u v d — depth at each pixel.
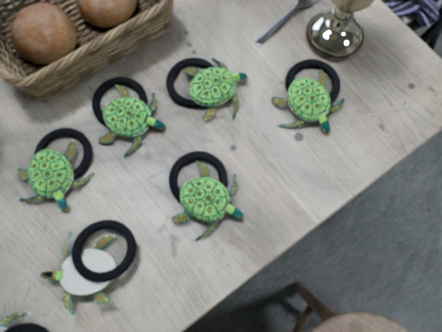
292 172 0.564
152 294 0.517
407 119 0.587
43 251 0.534
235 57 0.621
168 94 0.602
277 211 0.548
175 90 0.594
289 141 0.578
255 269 0.525
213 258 0.530
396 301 1.226
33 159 0.549
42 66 0.609
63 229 0.543
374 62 0.616
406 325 1.205
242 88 0.604
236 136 0.581
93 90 0.605
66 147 0.578
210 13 0.645
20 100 0.601
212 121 0.589
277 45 0.626
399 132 0.581
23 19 0.572
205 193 0.527
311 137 0.580
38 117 0.593
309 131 0.583
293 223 0.543
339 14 0.574
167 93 0.603
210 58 0.620
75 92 0.605
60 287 0.520
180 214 0.537
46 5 0.585
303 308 1.222
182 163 0.560
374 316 0.790
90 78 0.612
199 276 0.523
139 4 0.645
